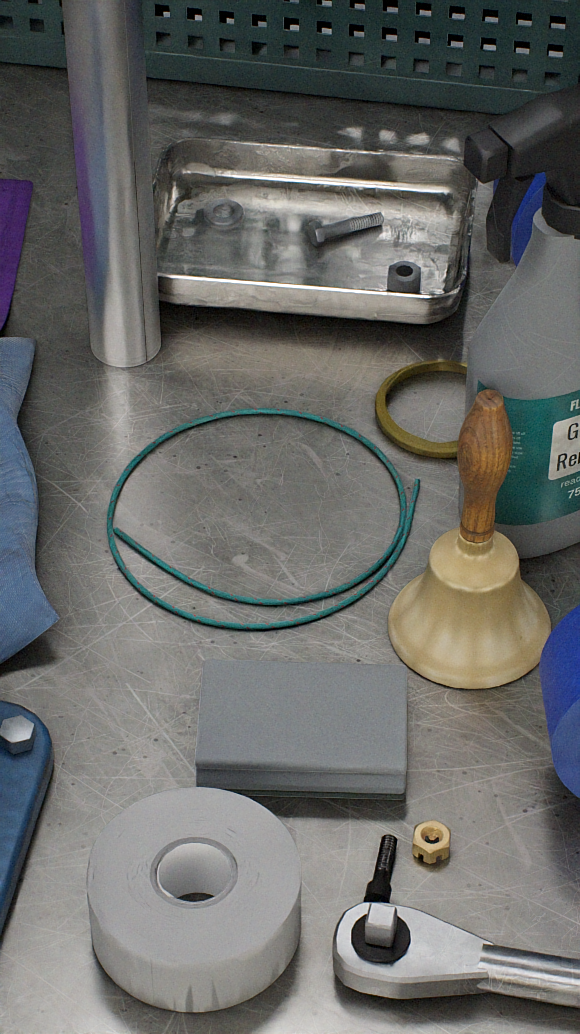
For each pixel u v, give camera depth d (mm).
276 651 1238
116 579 1272
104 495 1315
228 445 1341
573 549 1286
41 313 1418
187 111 1552
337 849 1152
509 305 1183
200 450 1339
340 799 1172
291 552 1285
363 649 1238
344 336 1403
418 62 1550
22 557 1242
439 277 1421
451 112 1550
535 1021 1087
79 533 1295
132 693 1219
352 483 1321
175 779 1181
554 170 1118
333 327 1409
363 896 1133
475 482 1158
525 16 1518
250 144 1471
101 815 1166
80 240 1463
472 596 1199
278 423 1353
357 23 1517
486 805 1170
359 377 1379
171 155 1472
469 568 1198
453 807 1169
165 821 1116
